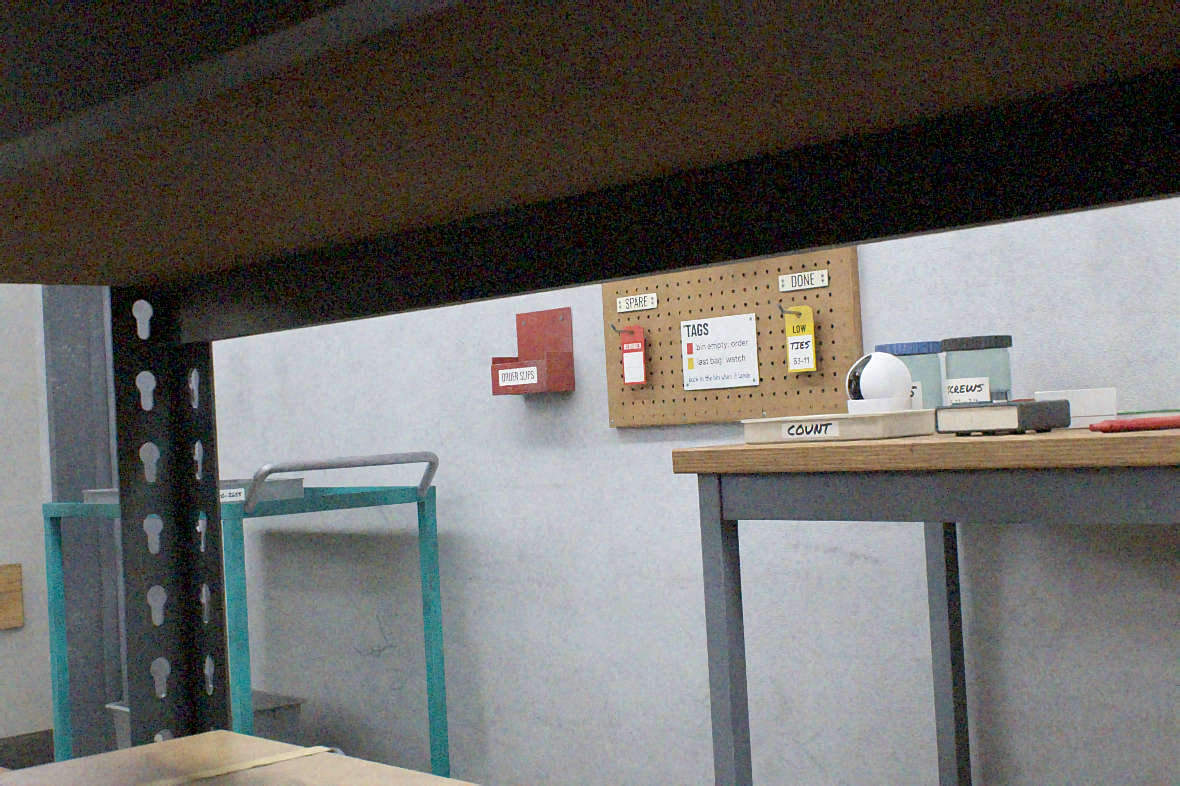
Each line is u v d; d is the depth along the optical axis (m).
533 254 0.613
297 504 2.918
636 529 2.813
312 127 0.420
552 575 2.985
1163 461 1.474
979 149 0.463
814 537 2.513
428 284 0.663
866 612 2.441
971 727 2.306
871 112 0.443
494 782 3.131
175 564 0.825
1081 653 2.171
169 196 0.523
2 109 0.260
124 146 0.432
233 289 0.781
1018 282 2.228
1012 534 2.246
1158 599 2.086
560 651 2.974
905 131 0.466
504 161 0.491
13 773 0.669
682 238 0.553
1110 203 0.425
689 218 0.551
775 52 0.362
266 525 3.743
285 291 0.746
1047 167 0.447
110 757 0.692
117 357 0.808
